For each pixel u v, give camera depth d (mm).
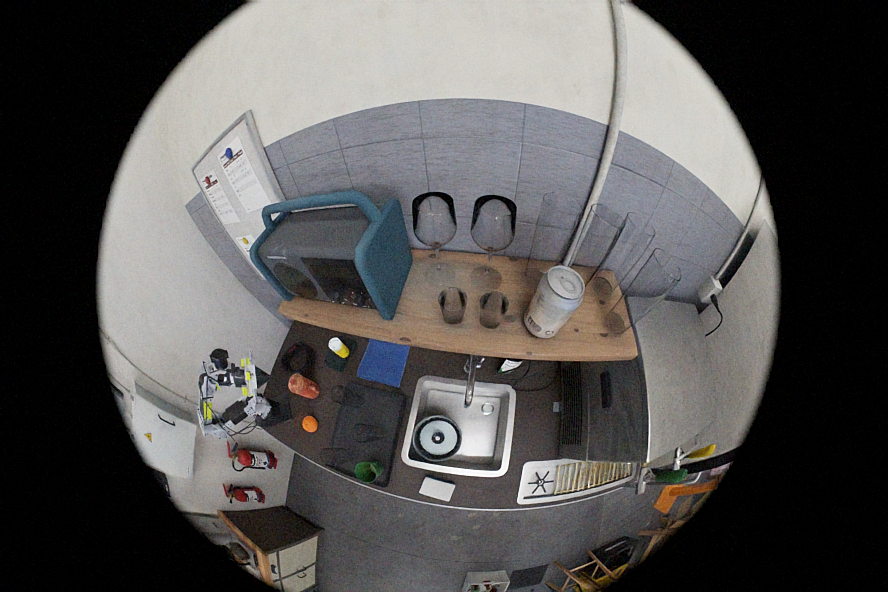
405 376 789
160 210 273
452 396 877
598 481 414
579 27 69
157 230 282
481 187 331
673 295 387
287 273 315
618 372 372
